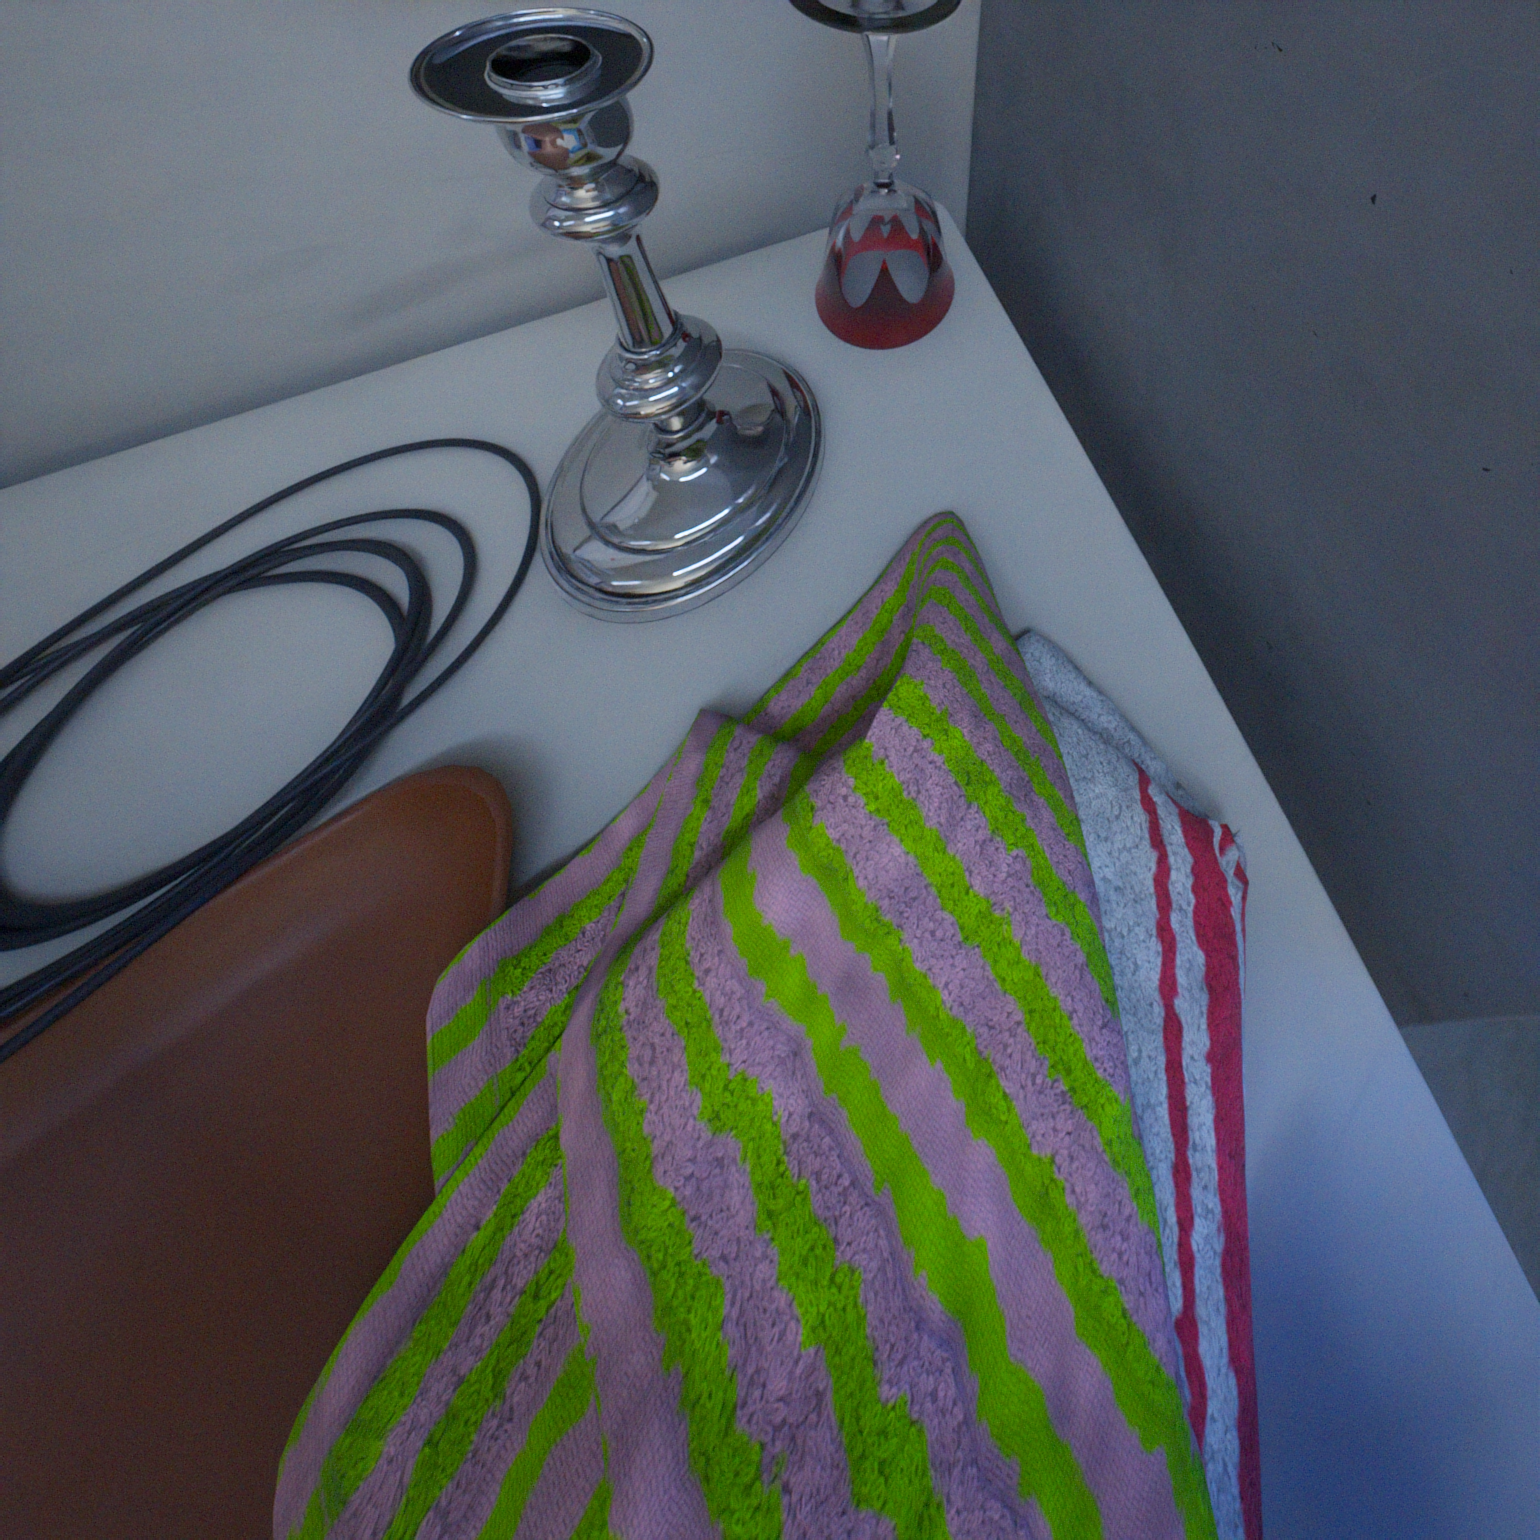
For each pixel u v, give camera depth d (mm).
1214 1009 230
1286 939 268
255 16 279
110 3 264
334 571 306
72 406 330
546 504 321
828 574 322
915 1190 188
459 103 189
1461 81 190
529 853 258
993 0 428
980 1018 200
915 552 308
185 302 324
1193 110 287
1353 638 279
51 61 267
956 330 425
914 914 201
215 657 288
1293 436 281
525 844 259
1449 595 234
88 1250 216
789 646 302
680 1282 182
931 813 210
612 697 285
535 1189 203
